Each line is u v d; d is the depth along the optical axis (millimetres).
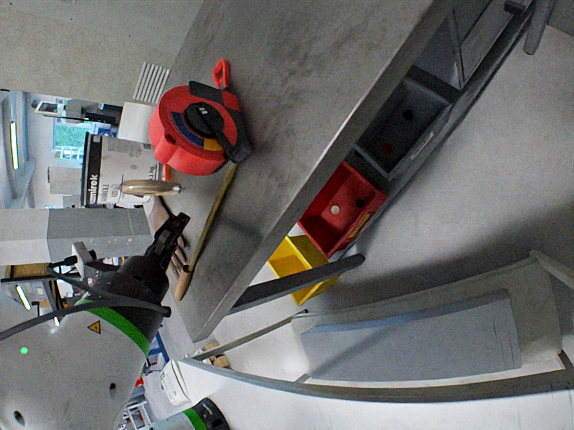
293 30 255
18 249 1289
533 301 491
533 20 388
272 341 1514
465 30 236
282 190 273
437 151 837
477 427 168
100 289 209
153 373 4141
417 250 908
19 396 92
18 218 1353
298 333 1164
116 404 147
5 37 663
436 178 847
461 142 765
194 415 529
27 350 115
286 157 268
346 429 290
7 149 3131
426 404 215
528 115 569
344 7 203
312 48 237
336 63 217
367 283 1066
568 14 349
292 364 1392
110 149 475
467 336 562
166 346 3159
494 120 664
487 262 708
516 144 616
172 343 2933
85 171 427
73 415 109
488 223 708
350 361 847
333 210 925
